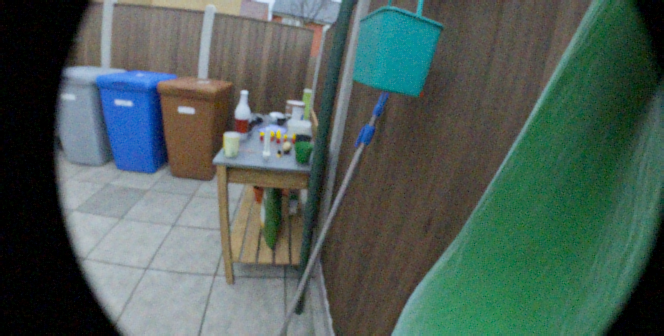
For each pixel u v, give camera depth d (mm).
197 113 1909
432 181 441
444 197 409
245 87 2653
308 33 2653
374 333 578
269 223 1304
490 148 317
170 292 1027
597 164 107
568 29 207
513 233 131
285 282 1362
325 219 1322
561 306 97
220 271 1289
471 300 142
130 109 1698
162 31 2143
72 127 1549
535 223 124
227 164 986
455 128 397
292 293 1294
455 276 155
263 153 1086
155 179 1959
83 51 1872
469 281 147
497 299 131
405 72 364
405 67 361
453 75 406
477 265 145
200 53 2337
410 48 350
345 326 825
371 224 697
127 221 1363
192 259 1296
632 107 94
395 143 612
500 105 305
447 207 384
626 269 68
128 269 1038
